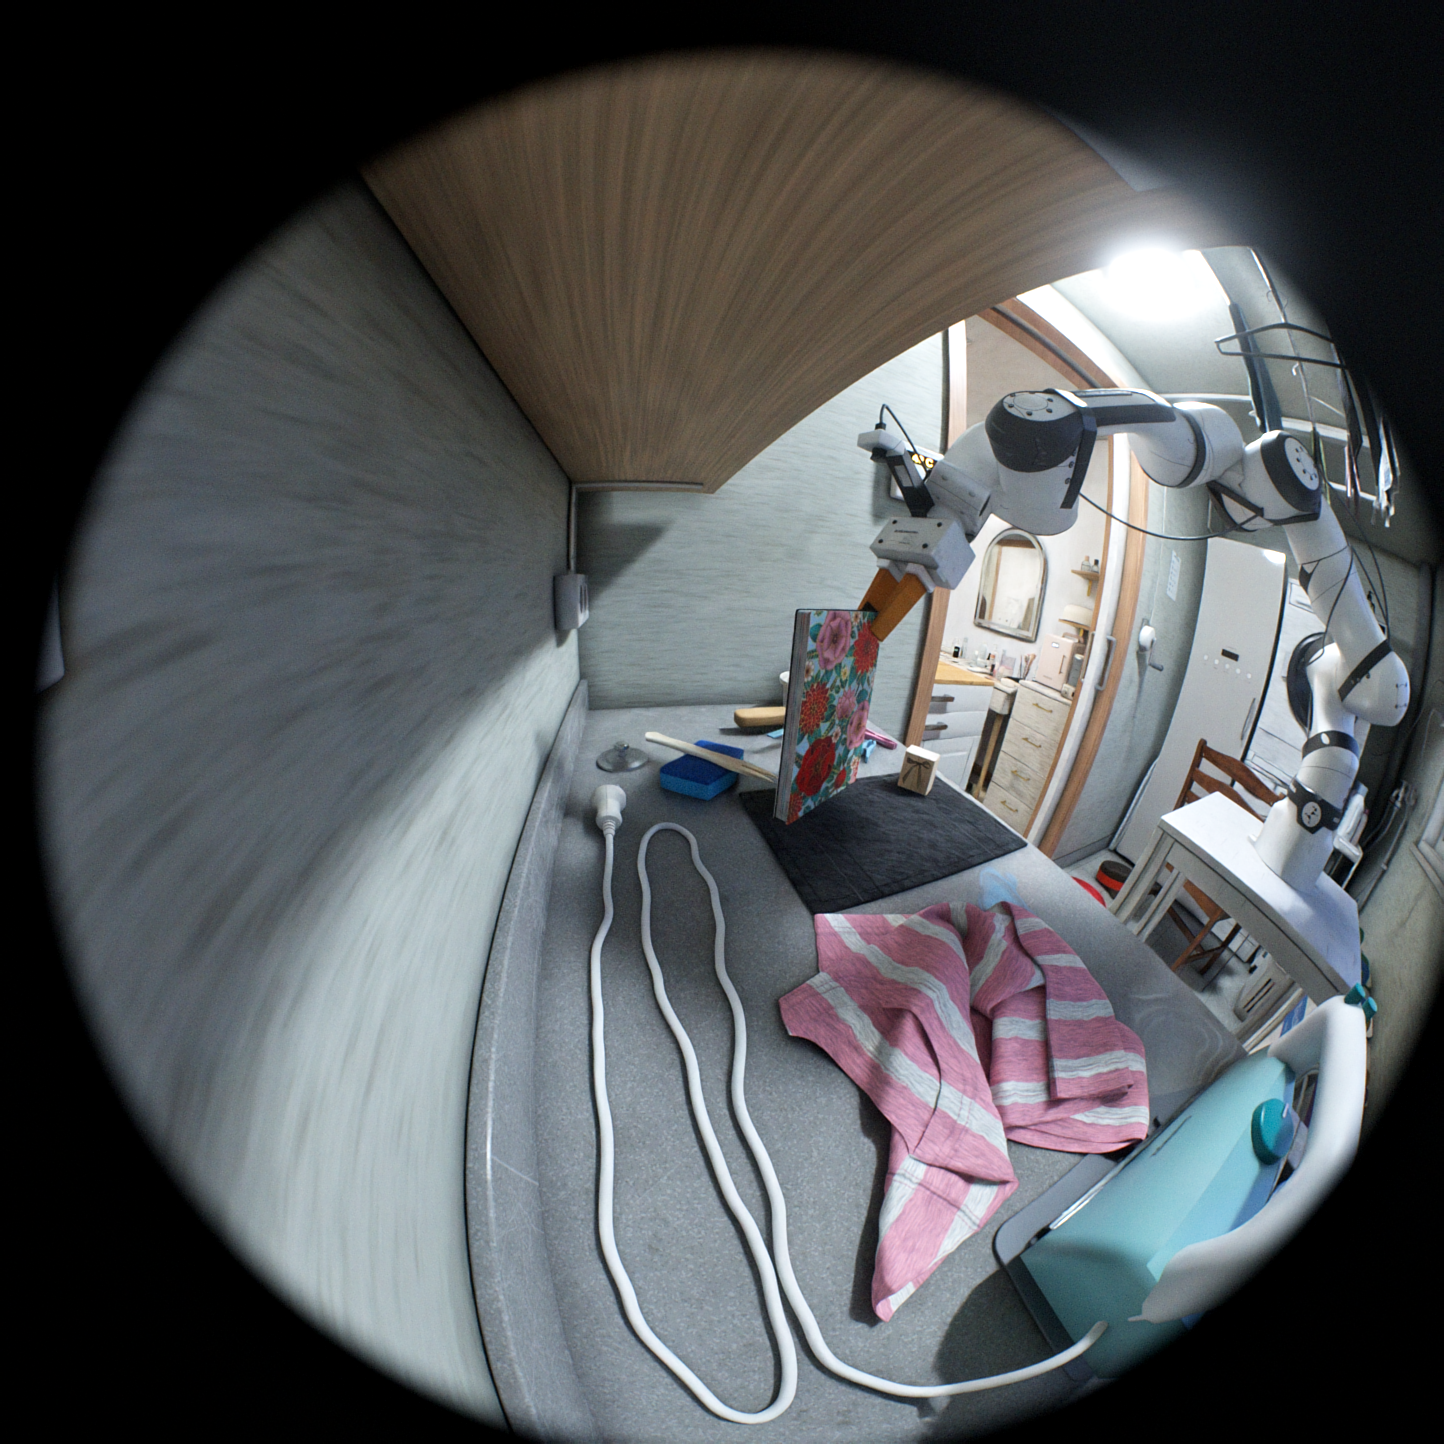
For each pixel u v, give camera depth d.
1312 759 0.202
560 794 0.390
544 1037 0.187
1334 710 0.160
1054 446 0.229
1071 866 1.646
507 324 0.091
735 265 0.076
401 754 0.121
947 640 2.742
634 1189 0.116
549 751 0.409
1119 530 0.916
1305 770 0.217
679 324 0.120
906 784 0.498
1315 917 0.148
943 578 0.373
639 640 0.674
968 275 0.059
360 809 0.091
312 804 0.067
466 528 0.165
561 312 0.094
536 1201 0.093
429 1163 0.060
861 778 0.520
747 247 0.065
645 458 0.365
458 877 0.162
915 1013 0.195
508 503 0.225
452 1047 0.112
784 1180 0.128
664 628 0.677
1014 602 2.063
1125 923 0.464
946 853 0.379
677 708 0.730
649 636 0.676
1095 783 1.389
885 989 0.229
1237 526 0.200
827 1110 0.165
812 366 0.161
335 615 0.075
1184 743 1.286
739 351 0.149
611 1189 0.111
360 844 0.089
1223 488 0.205
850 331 0.119
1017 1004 0.198
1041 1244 0.056
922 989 0.209
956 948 0.239
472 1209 0.059
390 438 0.076
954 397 0.572
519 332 0.101
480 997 0.154
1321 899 0.166
